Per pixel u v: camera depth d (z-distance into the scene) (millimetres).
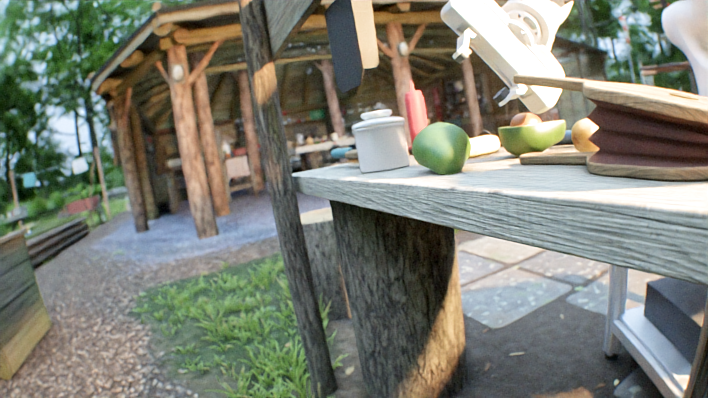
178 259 3074
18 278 1503
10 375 1111
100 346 1498
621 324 835
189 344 1487
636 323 797
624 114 276
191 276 2514
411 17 4578
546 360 995
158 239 4288
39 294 1722
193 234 4205
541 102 482
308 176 892
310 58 5736
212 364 1307
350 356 1256
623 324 832
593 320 1125
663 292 723
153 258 3260
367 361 979
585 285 1388
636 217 202
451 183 414
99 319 1850
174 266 2851
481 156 676
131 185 4965
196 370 1266
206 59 3757
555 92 484
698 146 215
